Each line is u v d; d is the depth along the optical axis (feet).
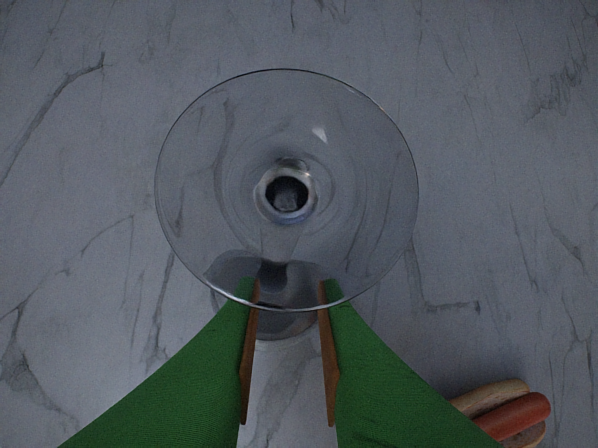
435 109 1.202
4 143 1.056
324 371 0.287
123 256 0.992
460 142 1.174
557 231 1.113
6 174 1.030
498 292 1.043
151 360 0.924
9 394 0.868
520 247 1.088
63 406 0.874
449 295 1.030
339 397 0.236
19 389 0.874
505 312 1.028
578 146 1.212
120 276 0.976
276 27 1.248
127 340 0.932
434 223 1.088
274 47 1.222
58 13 1.206
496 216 1.110
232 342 0.266
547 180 1.162
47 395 0.877
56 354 0.907
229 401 0.218
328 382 0.261
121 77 1.148
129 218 1.023
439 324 1.005
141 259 0.994
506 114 1.222
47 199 1.019
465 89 1.236
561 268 1.079
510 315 1.026
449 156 1.156
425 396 0.217
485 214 1.109
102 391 0.892
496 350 0.995
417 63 1.250
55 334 0.921
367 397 0.217
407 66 1.243
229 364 0.244
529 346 1.005
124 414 0.193
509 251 1.081
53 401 0.875
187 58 1.185
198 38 1.211
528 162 1.175
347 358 0.254
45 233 0.992
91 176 1.048
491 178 1.146
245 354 0.256
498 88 1.251
